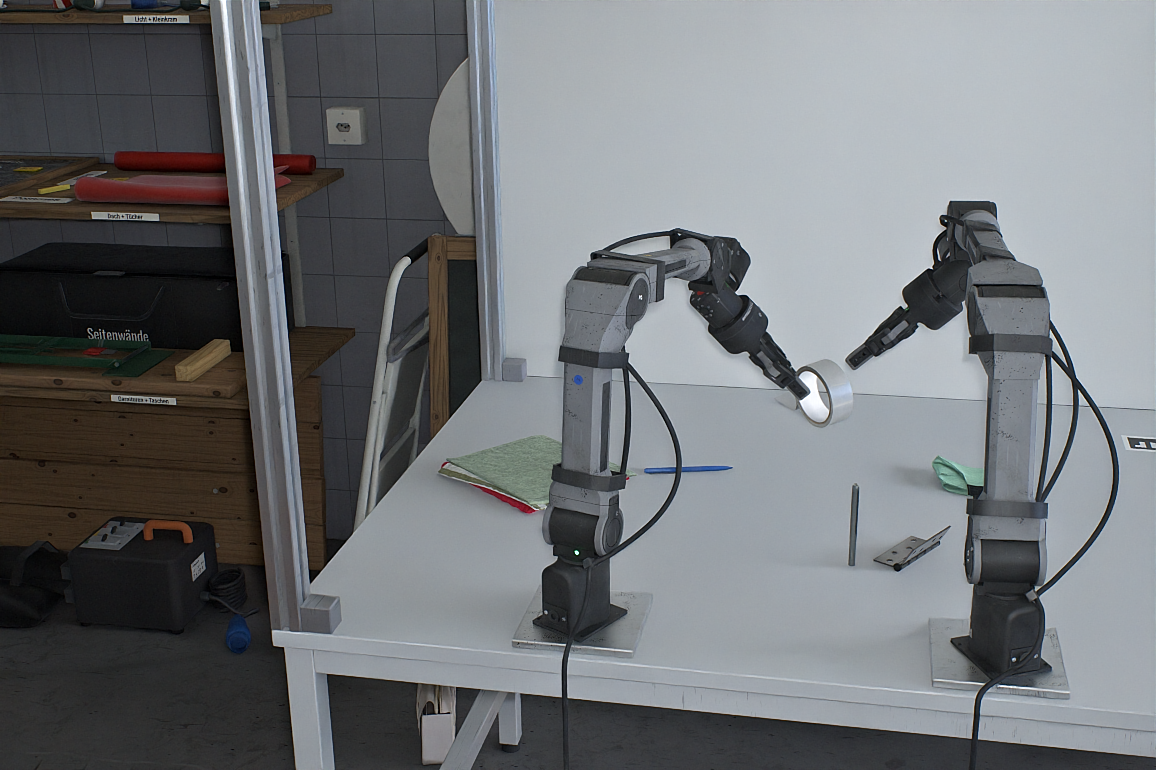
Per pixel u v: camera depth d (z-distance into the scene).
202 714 3.044
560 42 2.437
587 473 1.656
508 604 1.794
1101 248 2.361
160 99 3.544
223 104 1.525
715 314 1.936
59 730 2.993
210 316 3.370
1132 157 2.304
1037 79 2.295
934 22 2.299
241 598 3.503
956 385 2.490
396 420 3.402
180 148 3.578
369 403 3.712
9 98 3.624
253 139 1.531
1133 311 2.384
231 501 3.693
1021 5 2.263
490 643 1.700
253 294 1.603
